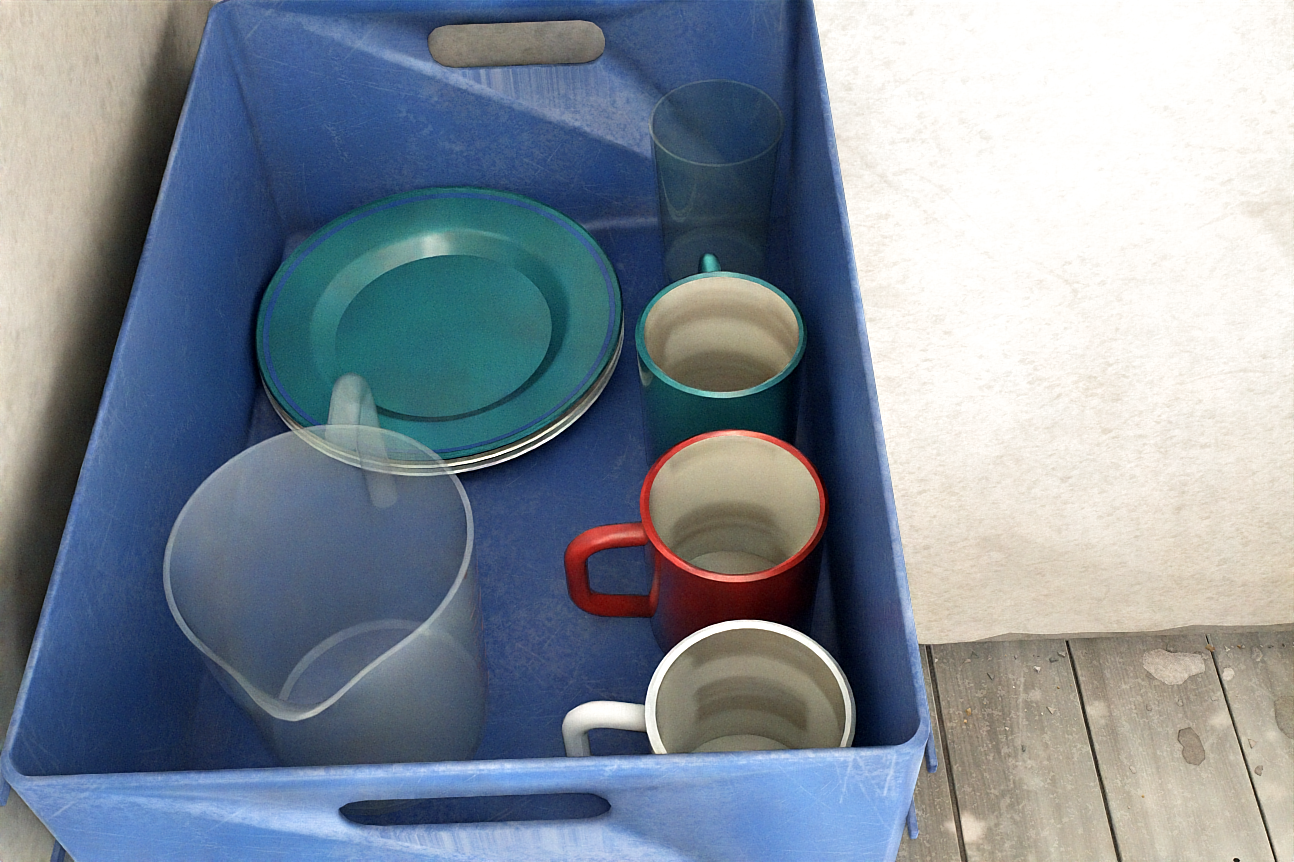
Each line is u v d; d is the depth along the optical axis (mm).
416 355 788
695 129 821
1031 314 1057
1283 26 866
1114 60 882
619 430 773
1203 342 1085
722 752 475
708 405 667
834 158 658
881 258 1008
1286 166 952
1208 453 1193
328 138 819
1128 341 1082
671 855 532
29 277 576
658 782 484
